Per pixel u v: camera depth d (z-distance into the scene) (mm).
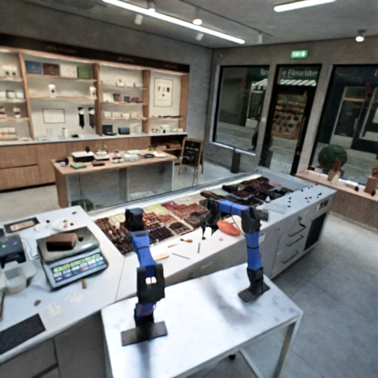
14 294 1198
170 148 6201
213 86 6721
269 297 1311
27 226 1744
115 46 4886
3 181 4053
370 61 4034
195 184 2853
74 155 3390
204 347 1022
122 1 3398
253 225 1254
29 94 4019
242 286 1371
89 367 1263
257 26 4061
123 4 3420
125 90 5297
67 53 4151
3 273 1241
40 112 4403
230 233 1867
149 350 990
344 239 3681
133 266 1462
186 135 6370
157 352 985
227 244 1763
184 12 3679
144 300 801
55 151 4429
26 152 4137
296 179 3348
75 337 1142
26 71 4016
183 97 6178
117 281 1339
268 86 5494
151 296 808
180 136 6565
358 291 2669
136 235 998
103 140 4951
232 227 1861
